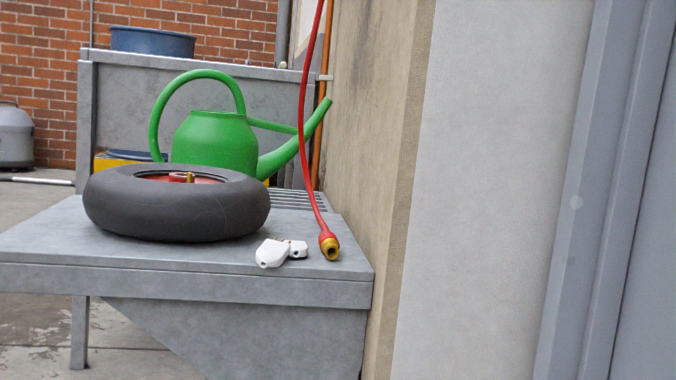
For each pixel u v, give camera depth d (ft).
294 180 4.942
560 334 2.087
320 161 4.917
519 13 2.062
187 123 3.635
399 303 2.206
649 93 1.922
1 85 14.453
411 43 2.053
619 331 2.057
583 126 1.992
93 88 4.664
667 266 1.847
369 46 2.918
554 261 2.113
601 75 1.934
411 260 2.181
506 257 2.221
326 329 2.437
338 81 4.088
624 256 2.016
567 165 2.075
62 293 2.222
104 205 2.385
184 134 3.602
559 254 2.082
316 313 2.419
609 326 2.058
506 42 2.075
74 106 14.721
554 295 2.096
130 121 4.823
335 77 4.290
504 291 2.245
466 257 2.203
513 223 2.199
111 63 4.671
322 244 2.482
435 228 2.169
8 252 2.173
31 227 2.509
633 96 1.920
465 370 2.286
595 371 2.083
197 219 2.367
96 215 2.432
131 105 4.802
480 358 2.284
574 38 2.099
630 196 1.979
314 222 3.136
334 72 4.380
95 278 2.226
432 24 2.035
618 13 1.903
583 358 2.088
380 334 2.220
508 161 2.154
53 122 14.734
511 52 2.083
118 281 2.238
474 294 2.233
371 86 2.775
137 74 4.764
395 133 2.192
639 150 1.953
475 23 2.051
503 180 2.165
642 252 1.967
